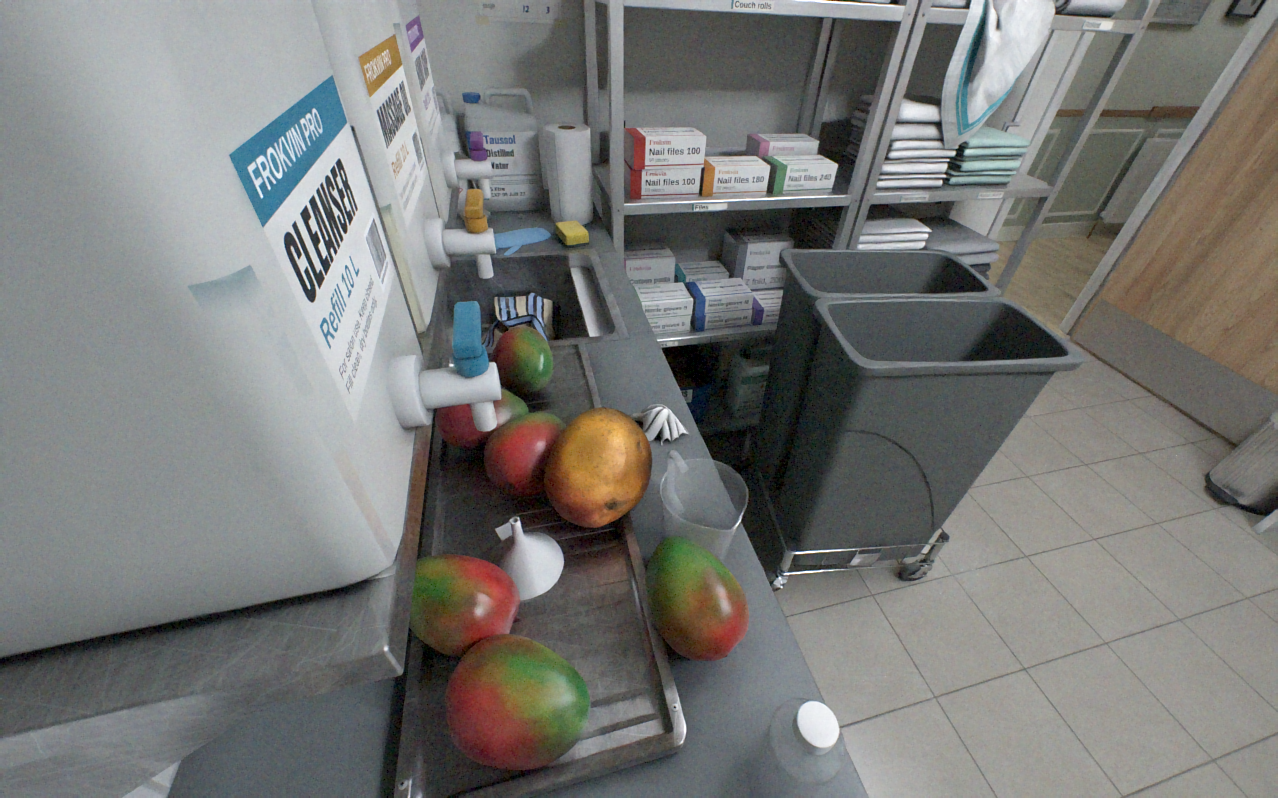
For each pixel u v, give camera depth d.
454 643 0.444
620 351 0.927
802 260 1.398
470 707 0.393
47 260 0.121
